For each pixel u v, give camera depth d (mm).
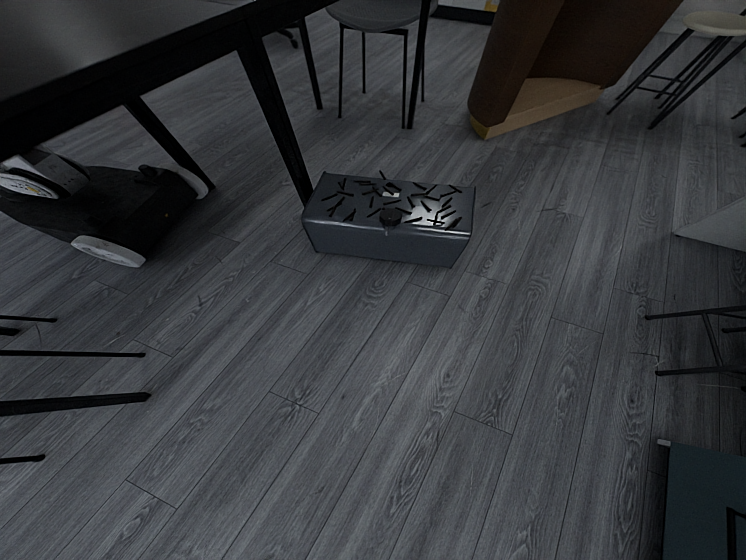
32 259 1076
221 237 1136
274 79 627
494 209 1223
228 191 1276
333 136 1499
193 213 1204
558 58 1511
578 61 1512
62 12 471
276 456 748
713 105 1676
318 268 1060
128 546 654
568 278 1041
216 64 1929
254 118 1585
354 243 963
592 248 1114
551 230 1162
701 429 784
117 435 772
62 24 444
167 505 694
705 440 770
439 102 1682
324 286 1019
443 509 692
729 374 863
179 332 926
